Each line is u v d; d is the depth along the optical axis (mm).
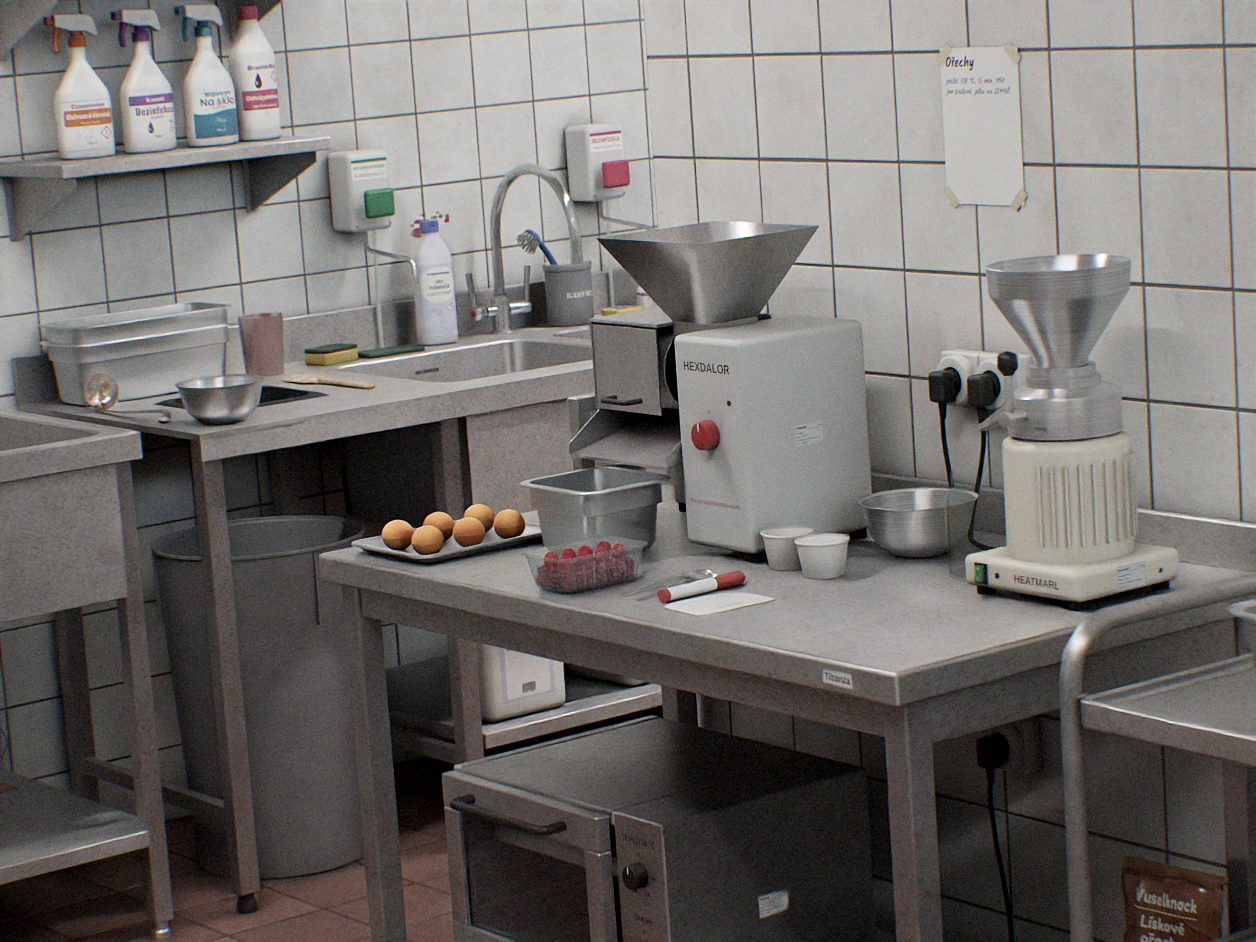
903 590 4014
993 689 3701
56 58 6089
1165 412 4078
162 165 5944
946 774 4522
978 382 4234
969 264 4323
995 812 4453
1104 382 3905
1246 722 3379
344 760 5966
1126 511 3877
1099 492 3853
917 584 4044
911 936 3663
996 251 4277
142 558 6301
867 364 4520
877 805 4654
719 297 4320
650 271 4363
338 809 5968
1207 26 3922
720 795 4284
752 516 4232
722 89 4681
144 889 5629
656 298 4397
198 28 6069
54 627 6197
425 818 6287
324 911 5721
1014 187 4229
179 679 5951
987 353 4297
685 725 4674
